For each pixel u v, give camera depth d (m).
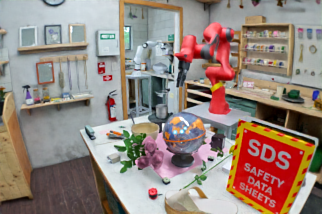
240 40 2.712
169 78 3.560
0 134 1.214
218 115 1.448
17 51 1.632
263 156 0.502
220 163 0.834
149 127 1.089
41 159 2.020
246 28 2.576
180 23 2.830
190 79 3.240
